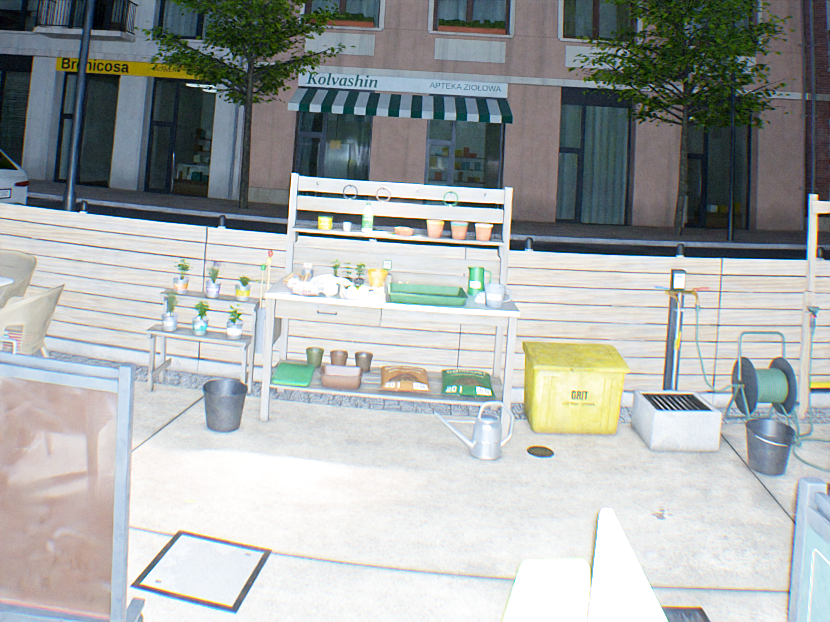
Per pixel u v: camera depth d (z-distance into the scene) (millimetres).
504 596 2373
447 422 3764
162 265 4972
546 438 3998
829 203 4518
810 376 4495
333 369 4307
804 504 1331
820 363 4501
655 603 875
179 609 2171
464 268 4653
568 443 3920
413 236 4575
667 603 2314
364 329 4803
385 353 4768
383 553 2657
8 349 3618
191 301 4920
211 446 3610
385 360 4761
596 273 4731
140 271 4978
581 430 4067
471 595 2376
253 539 2693
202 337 4325
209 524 2780
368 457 3637
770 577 2458
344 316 4120
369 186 4779
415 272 4832
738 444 3849
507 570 2553
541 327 4710
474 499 3183
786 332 4555
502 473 3492
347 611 2246
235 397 3847
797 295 4585
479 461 3644
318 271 4725
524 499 3191
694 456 3693
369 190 4775
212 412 3830
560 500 3180
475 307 4099
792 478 3352
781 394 4039
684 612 2251
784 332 4557
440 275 4659
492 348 4717
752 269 4641
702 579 2463
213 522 2801
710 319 4619
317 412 4281
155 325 4493
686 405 3966
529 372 4329
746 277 4639
